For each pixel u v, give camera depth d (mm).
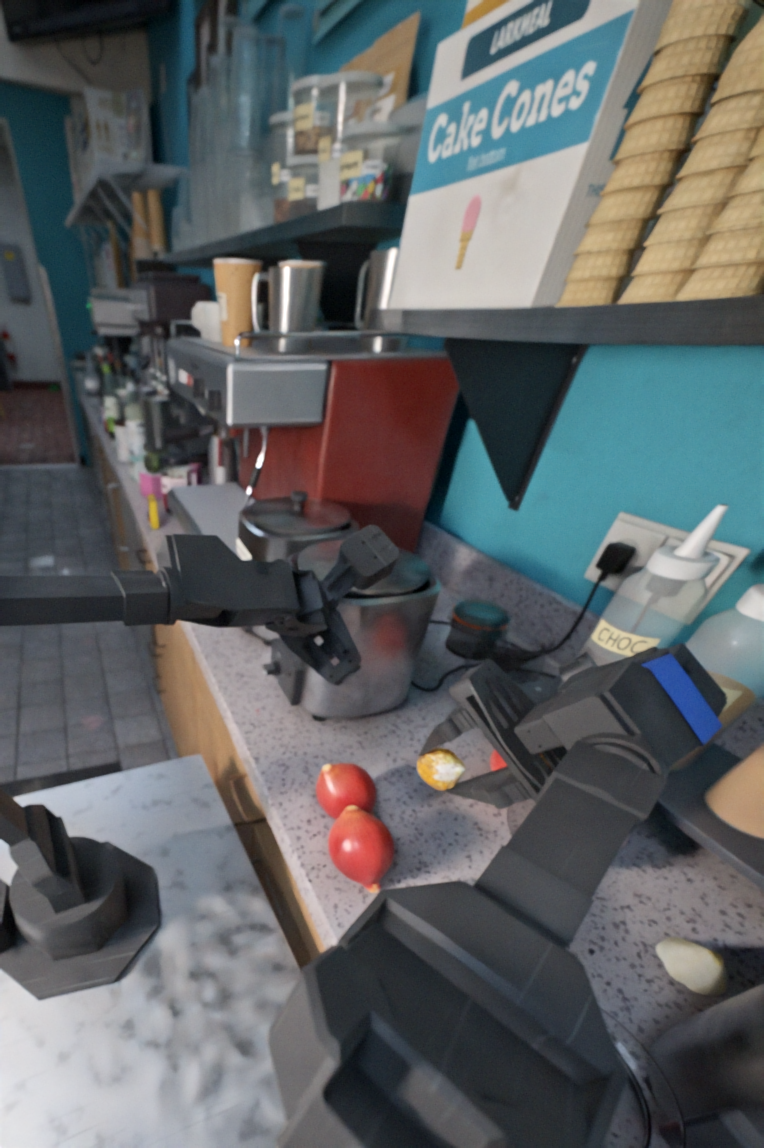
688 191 440
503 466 864
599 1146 160
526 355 756
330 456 926
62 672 2453
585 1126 166
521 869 230
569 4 495
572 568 841
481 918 210
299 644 524
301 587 452
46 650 2603
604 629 578
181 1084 486
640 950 488
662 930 504
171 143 2481
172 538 378
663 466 697
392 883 537
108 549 3693
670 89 442
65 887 496
